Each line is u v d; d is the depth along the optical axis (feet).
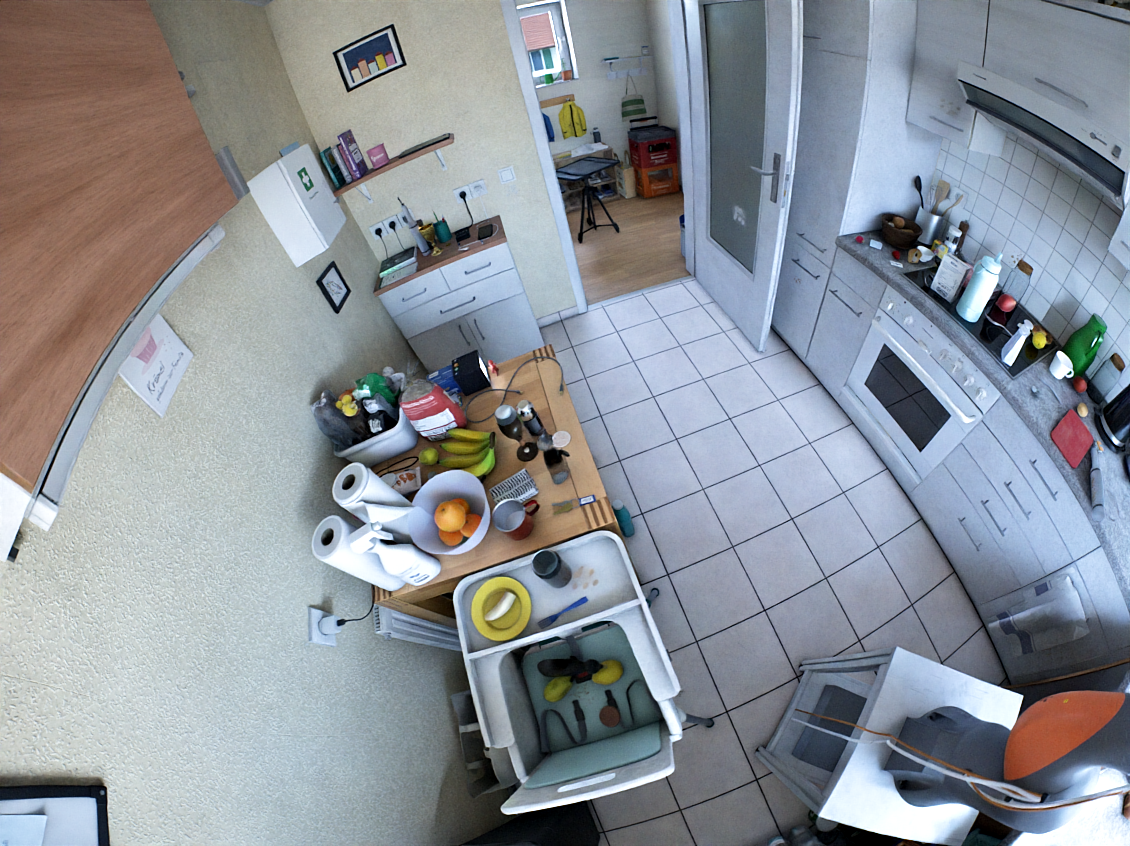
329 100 3.298
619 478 5.977
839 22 2.274
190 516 1.404
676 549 5.238
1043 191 2.245
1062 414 2.430
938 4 1.385
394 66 3.359
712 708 4.006
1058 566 2.354
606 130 10.724
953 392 3.538
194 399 1.627
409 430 3.534
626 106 10.080
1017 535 2.958
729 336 7.426
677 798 3.412
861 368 5.055
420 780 2.326
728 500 5.538
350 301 4.442
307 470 2.804
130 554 0.849
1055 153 1.447
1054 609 2.256
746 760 3.571
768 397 6.477
